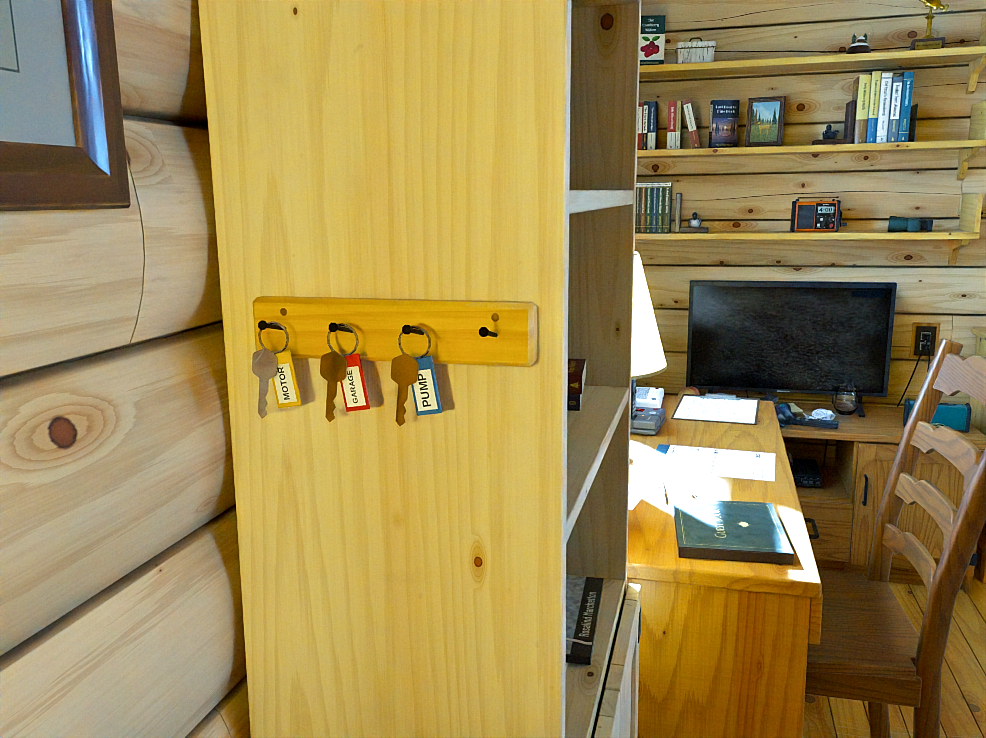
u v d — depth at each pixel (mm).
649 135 3303
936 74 3204
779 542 1541
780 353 3348
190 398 737
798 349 3329
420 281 705
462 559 745
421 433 731
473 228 686
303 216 720
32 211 559
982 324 3324
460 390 715
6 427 559
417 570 758
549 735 756
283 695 819
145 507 681
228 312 755
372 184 700
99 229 618
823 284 3262
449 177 683
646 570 1500
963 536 1626
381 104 685
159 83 695
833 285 3254
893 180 3303
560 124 653
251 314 750
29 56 539
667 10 3379
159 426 694
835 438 3043
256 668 821
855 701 2417
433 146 681
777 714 1503
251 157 722
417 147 684
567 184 669
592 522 1323
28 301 563
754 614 1479
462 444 724
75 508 603
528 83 653
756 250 3465
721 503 1734
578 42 1193
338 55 686
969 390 1827
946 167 3262
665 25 3401
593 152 1217
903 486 1996
